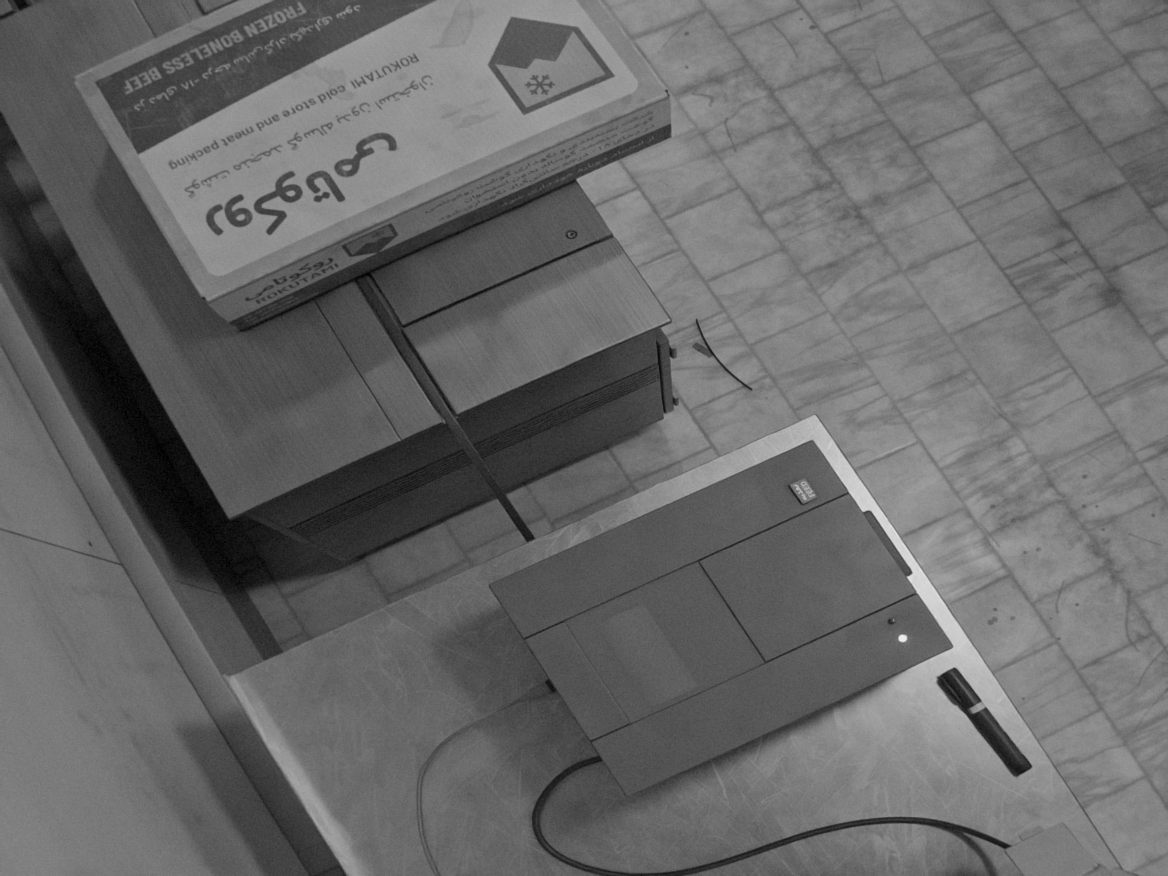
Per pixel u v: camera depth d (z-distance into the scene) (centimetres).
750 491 148.7
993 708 165.2
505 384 202.5
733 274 282.6
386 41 192.3
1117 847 266.4
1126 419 278.4
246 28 192.7
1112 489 276.4
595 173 285.7
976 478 276.7
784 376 279.6
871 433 278.0
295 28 192.7
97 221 206.3
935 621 146.8
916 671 165.9
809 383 279.4
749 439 277.8
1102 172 286.0
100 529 208.2
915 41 290.1
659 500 168.8
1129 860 266.1
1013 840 163.0
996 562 274.4
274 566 274.2
